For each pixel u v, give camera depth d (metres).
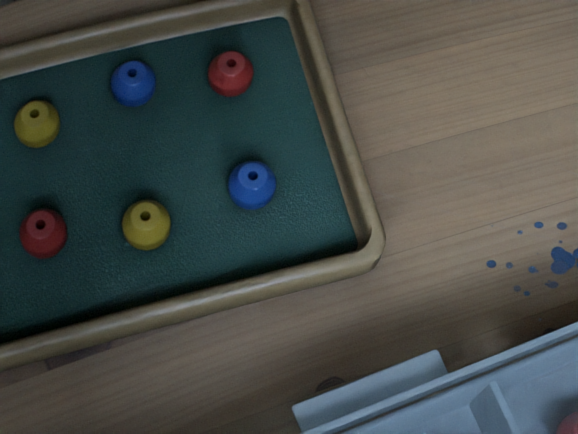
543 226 0.474
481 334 0.452
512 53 0.496
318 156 0.447
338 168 0.446
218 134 0.437
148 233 0.401
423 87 0.478
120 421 0.402
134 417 0.404
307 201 0.440
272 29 0.458
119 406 0.403
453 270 0.457
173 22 0.437
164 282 0.414
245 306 0.428
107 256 0.410
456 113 0.479
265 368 0.423
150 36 0.438
